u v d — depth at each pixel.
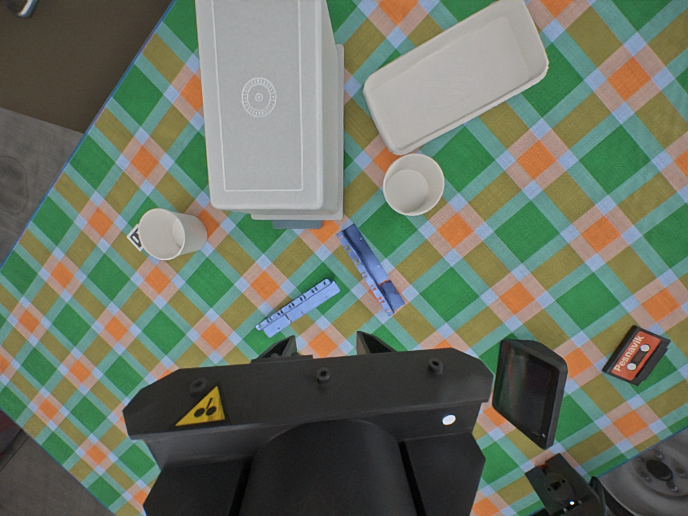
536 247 0.375
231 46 0.246
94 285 0.474
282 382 0.068
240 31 0.242
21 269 0.487
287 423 0.058
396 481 0.064
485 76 0.343
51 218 0.459
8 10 0.321
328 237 0.408
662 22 0.312
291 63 0.242
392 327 0.422
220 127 0.260
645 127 0.334
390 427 0.077
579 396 0.406
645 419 0.401
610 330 0.383
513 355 0.383
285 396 0.063
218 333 0.461
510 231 0.375
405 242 0.395
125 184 0.431
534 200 0.364
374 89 0.361
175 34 0.380
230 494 0.066
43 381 0.530
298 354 0.084
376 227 0.396
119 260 0.458
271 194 0.266
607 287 0.373
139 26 0.436
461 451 0.077
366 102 0.367
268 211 0.312
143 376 0.497
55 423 0.548
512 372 0.385
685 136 0.330
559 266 0.376
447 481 0.069
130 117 0.410
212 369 0.072
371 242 0.401
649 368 0.375
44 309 0.497
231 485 0.068
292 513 0.052
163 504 0.064
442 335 0.414
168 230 0.425
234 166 0.266
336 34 0.356
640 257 0.361
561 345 0.396
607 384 0.398
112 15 0.399
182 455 0.071
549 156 0.353
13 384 0.542
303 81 0.244
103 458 0.549
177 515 0.062
